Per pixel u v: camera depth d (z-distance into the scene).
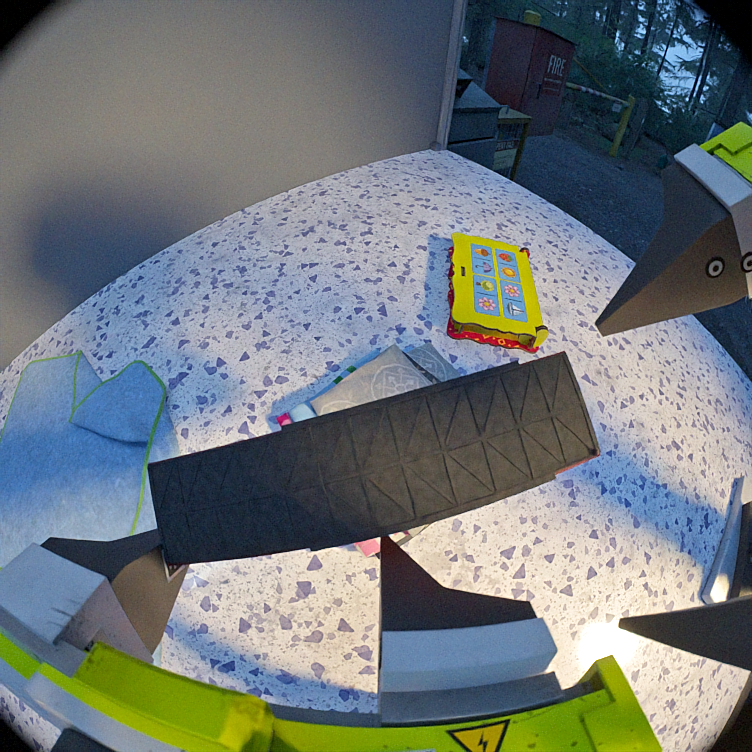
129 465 0.278
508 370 0.103
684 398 0.344
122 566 0.072
